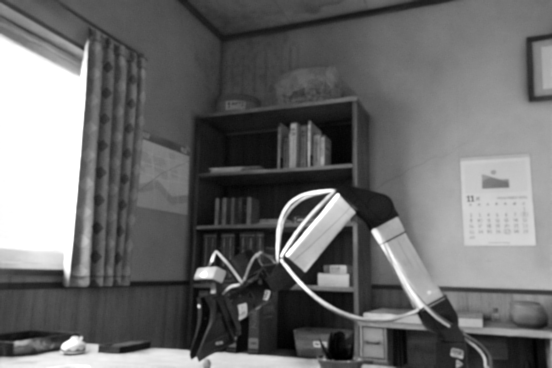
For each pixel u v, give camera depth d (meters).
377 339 2.135
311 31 2.965
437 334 1.118
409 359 2.473
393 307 2.538
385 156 2.682
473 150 2.529
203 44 2.950
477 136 2.534
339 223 1.114
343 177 2.666
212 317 1.019
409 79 2.706
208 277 1.032
